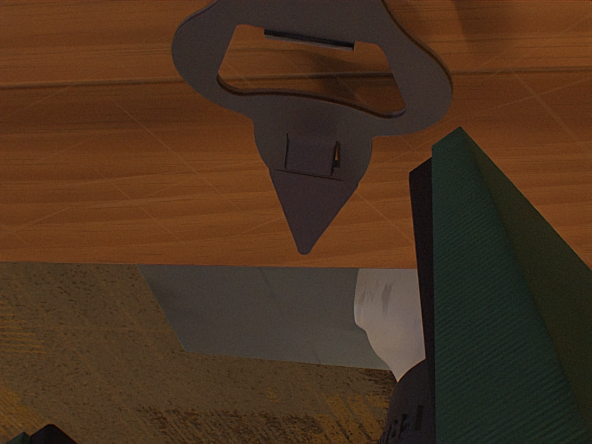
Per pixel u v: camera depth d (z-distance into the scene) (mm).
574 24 230
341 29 223
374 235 295
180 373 2193
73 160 294
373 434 2238
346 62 250
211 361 2136
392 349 394
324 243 301
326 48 248
